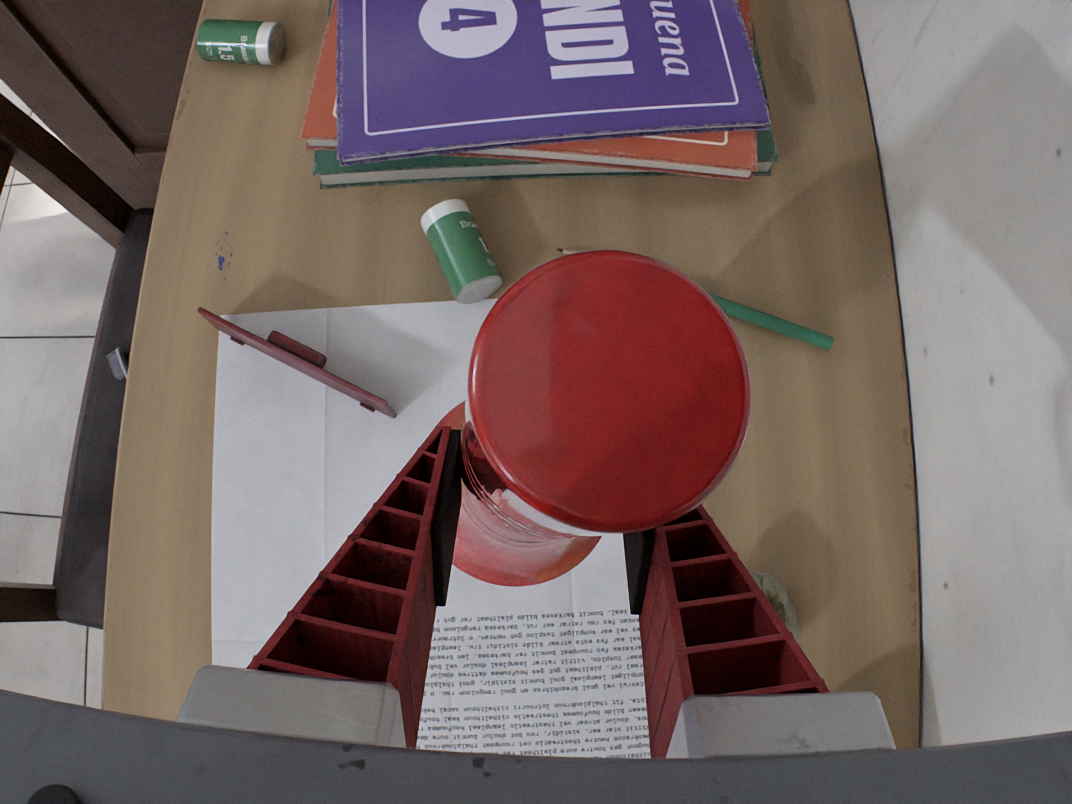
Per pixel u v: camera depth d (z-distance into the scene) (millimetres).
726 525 372
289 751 75
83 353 1179
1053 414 262
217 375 390
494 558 206
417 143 381
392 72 391
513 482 87
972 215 322
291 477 378
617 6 401
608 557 368
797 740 90
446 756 76
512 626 361
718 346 92
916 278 382
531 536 138
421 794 72
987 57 296
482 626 361
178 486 377
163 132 994
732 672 113
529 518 101
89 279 1209
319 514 373
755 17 441
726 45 395
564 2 402
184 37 794
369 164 400
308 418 384
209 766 72
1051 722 245
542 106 386
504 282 401
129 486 377
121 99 910
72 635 1075
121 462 380
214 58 423
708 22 398
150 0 728
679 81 389
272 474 378
